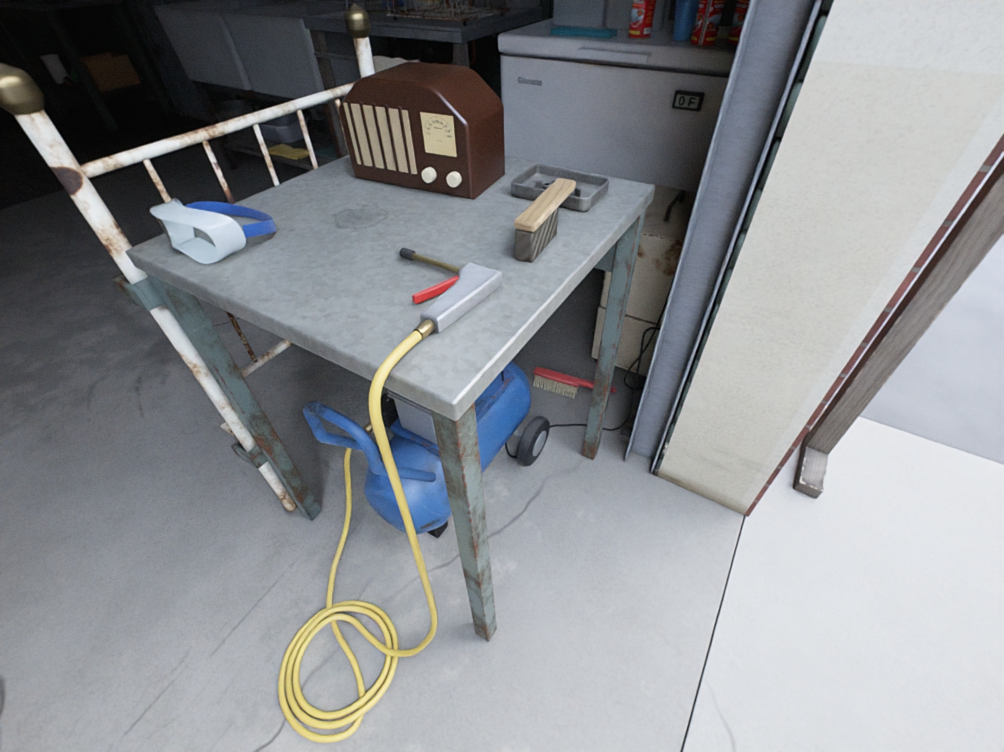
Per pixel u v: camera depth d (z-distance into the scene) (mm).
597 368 1131
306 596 1109
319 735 910
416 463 1015
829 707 933
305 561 1171
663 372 1147
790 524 1215
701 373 1031
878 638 1020
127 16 3650
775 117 685
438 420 515
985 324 1790
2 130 3843
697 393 1070
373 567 1156
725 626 1043
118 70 3755
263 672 998
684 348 1072
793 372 914
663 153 1622
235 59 2429
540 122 1786
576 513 1250
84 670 1009
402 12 1977
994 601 1070
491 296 594
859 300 775
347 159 959
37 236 2475
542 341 1768
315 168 971
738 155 781
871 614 1055
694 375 1044
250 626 1064
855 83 619
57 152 621
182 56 2631
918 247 690
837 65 617
